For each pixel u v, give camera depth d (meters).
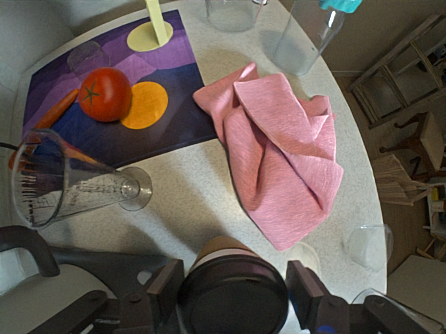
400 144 0.936
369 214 0.184
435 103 1.382
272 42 0.215
